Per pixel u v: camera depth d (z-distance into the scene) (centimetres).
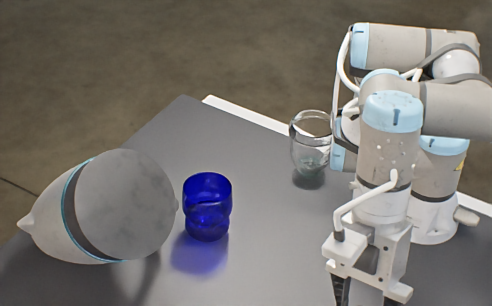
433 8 382.8
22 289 129.3
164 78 331.0
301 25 366.6
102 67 335.7
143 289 130.2
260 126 164.0
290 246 138.6
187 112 166.7
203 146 158.5
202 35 357.3
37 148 294.3
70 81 327.3
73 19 364.4
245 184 150.4
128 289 130.1
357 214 91.8
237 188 149.5
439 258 137.6
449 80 98.4
